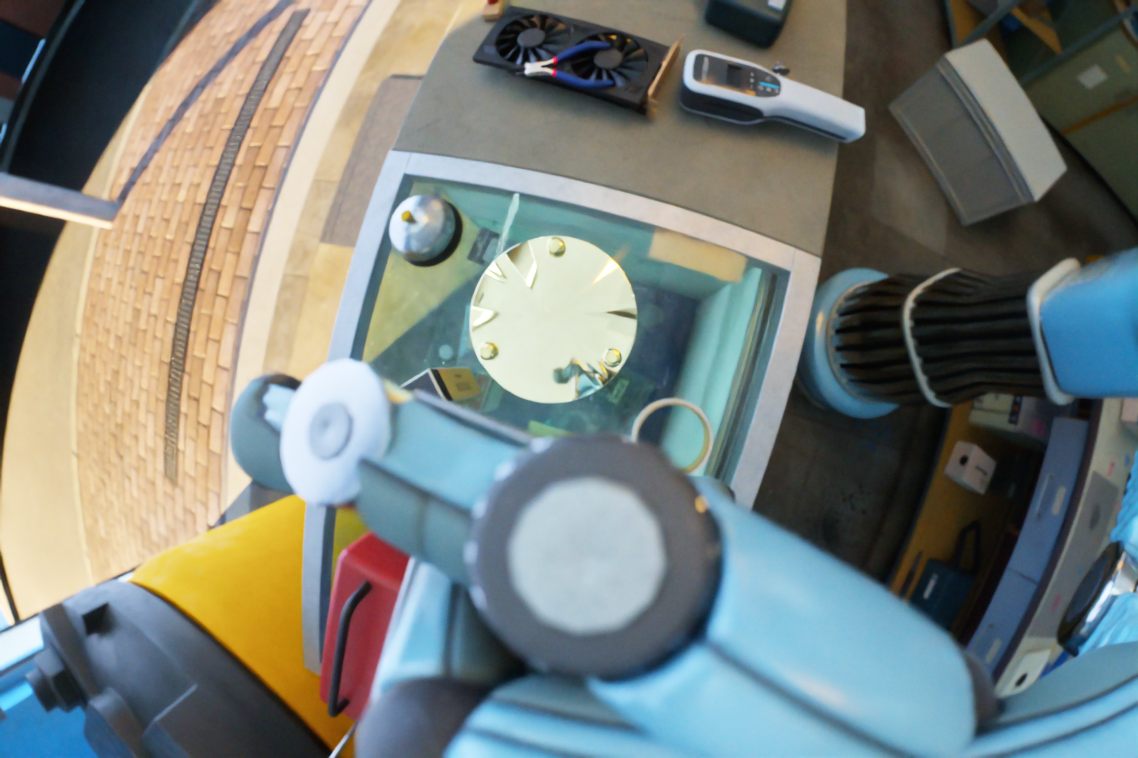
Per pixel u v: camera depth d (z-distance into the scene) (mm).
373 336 1415
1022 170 803
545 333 262
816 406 1281
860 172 1253
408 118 446
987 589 1144
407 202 411
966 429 1106
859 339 913
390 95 1334
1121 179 893
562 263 258
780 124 419
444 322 1394
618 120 432
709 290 740
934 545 1143
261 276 1430
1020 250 1205
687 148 430
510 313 262
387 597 350
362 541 386
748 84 364
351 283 467
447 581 51
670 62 394
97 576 1740
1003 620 656
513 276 260
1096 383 311
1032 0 547
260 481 53
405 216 387
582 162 439
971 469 1021
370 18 1313
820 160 419
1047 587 546
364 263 464
